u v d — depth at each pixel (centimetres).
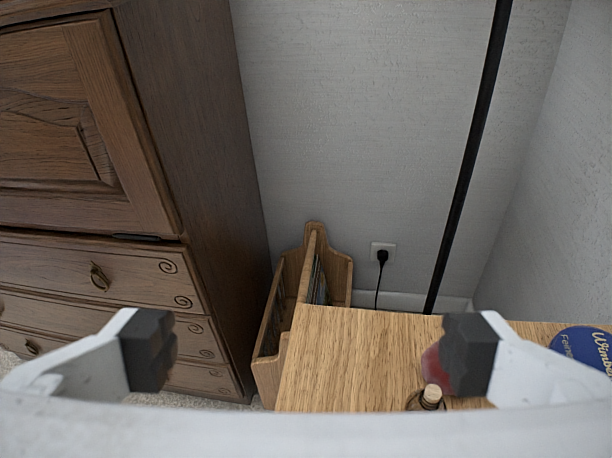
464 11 73.0
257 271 114.1
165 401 116.4
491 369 9.0
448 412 5.6
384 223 113.8
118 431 5.0
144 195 58.2
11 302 93.2
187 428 5.2
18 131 53.8
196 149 67.3
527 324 46.7
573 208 68.1
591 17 60.7
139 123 50.2
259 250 115.0
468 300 129.6
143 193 58.0
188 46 61.4
